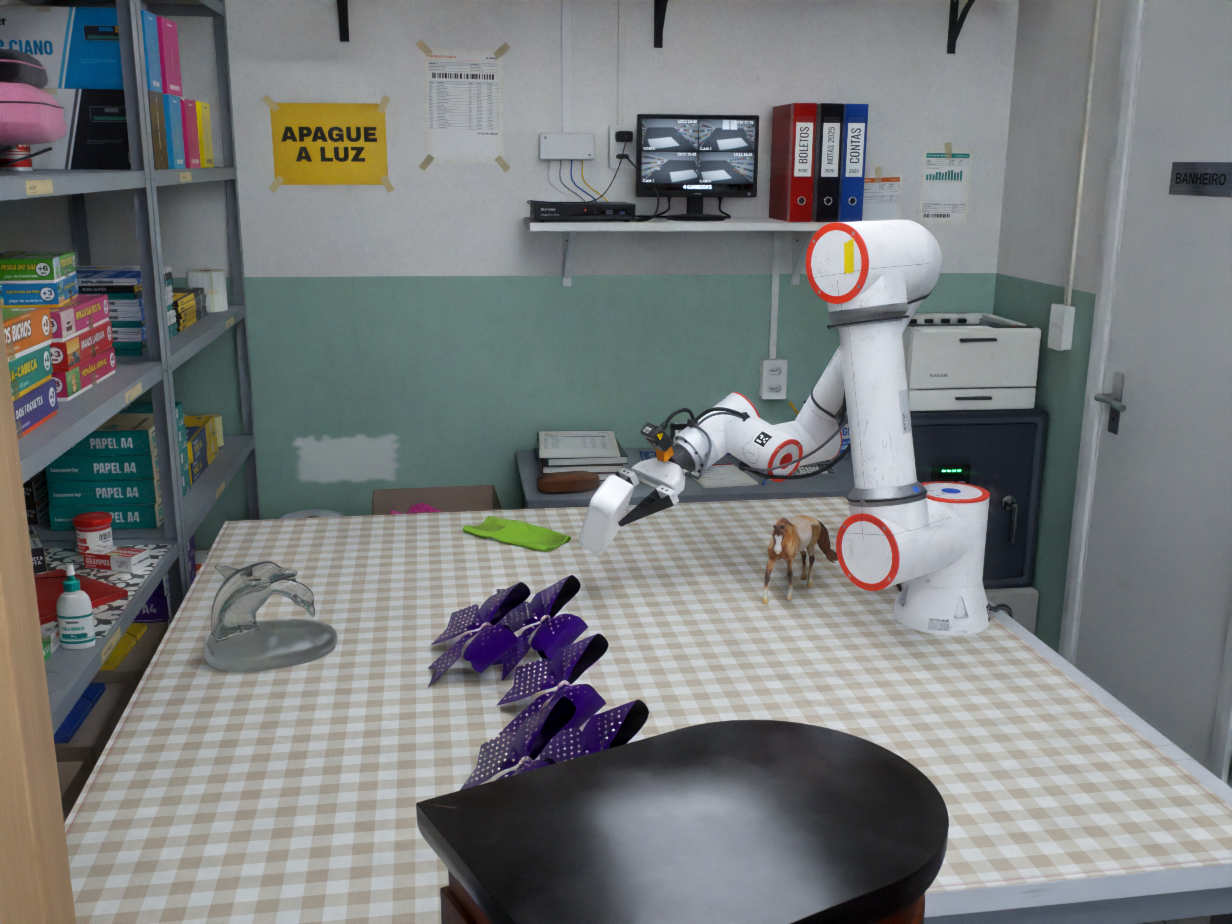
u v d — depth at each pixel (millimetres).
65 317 1915
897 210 3421
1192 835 1300
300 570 2113
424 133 3195
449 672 1698
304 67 3114
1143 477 2770
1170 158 2632
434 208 3246
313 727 1532
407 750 1474
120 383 2082
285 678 1675
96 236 3147
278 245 3215
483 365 3370
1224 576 2483
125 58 2172
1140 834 1301
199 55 3073
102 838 1279
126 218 3146
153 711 1572
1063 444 3142
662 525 2388
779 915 757
